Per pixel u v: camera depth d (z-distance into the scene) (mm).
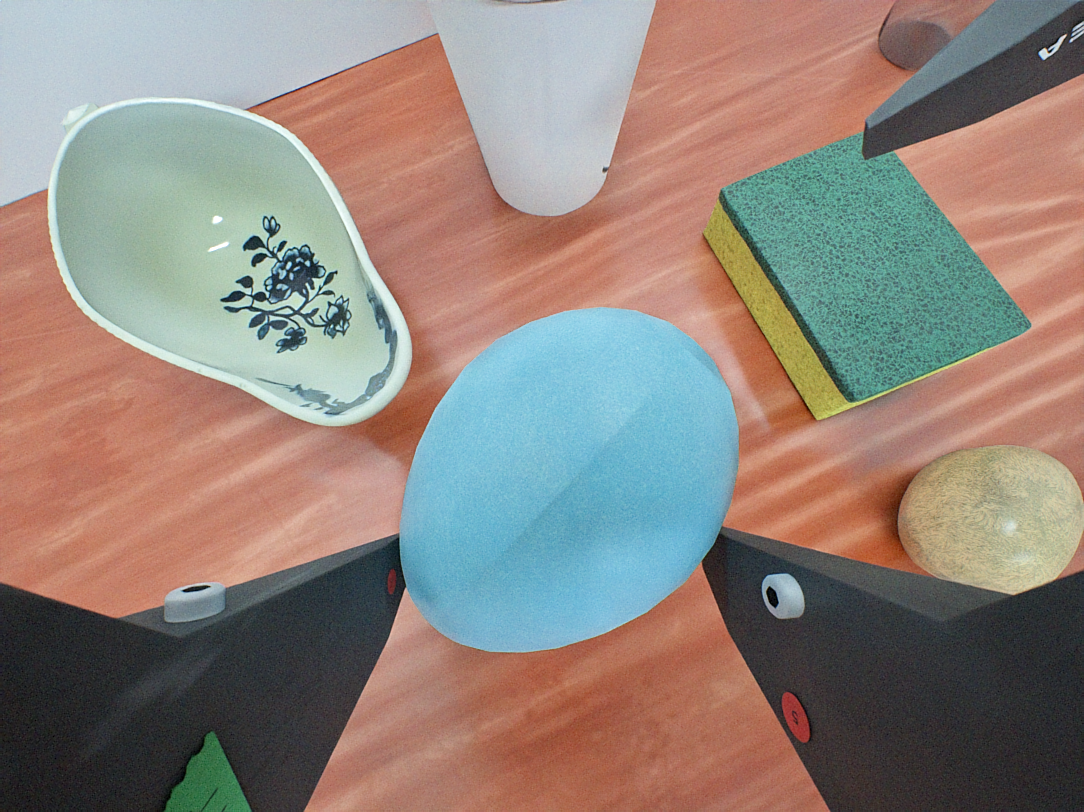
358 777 170
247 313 211
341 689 77
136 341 159
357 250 170
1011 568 138
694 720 169
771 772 163
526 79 153
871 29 251
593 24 137
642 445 69
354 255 189
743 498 189
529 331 84
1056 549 135
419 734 173
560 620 76
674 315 212
